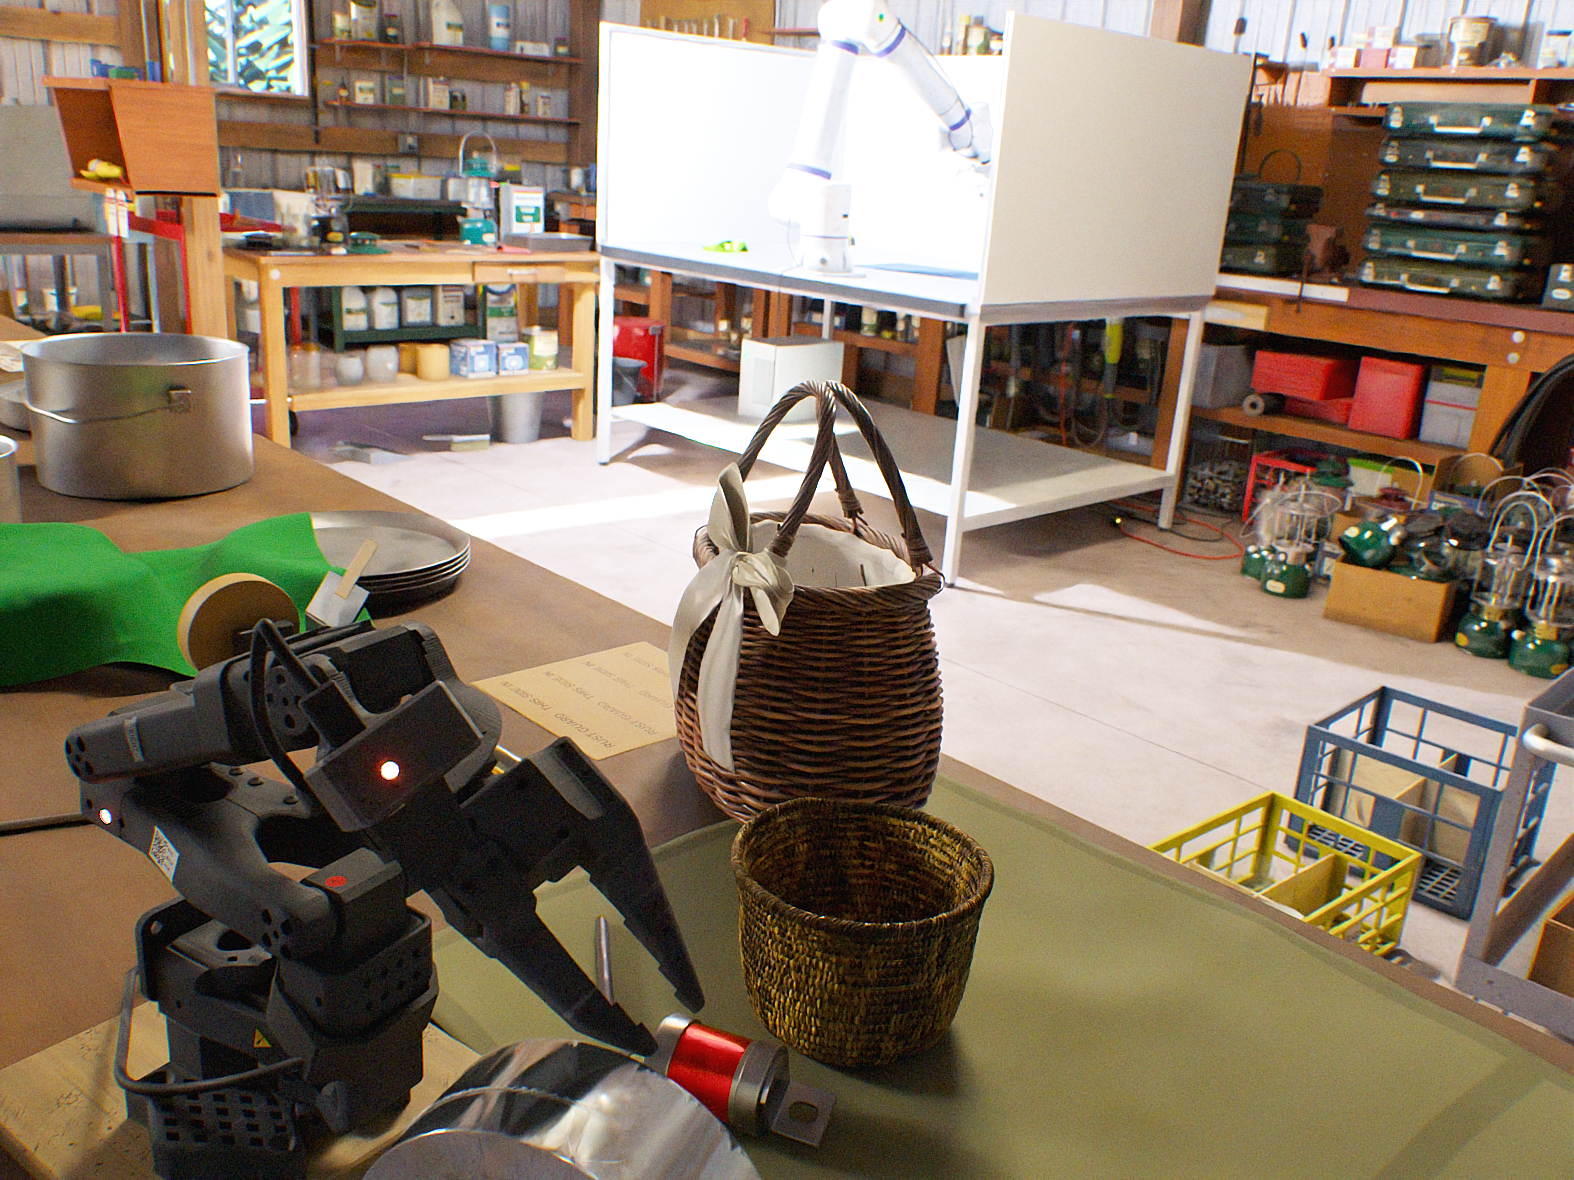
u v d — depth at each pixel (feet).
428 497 15.850
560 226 27.258
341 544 4.259
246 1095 1.813
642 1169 1.291
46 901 2.390
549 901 2.480
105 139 15.106
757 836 2.226
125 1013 1.964
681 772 3.042
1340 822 7.931
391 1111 1.877
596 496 16.395
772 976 2.052
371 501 5.035
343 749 1.236
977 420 20.156
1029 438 19.235
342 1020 1.629
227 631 3.091
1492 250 14.673
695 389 23.929
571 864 1.542
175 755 1.620
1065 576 14.468
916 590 2.606
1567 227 15.799
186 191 14.049
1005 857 2.760
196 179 14.083
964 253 18.159
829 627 2.588
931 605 13.236
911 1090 2.044
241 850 1.670
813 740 2.587
